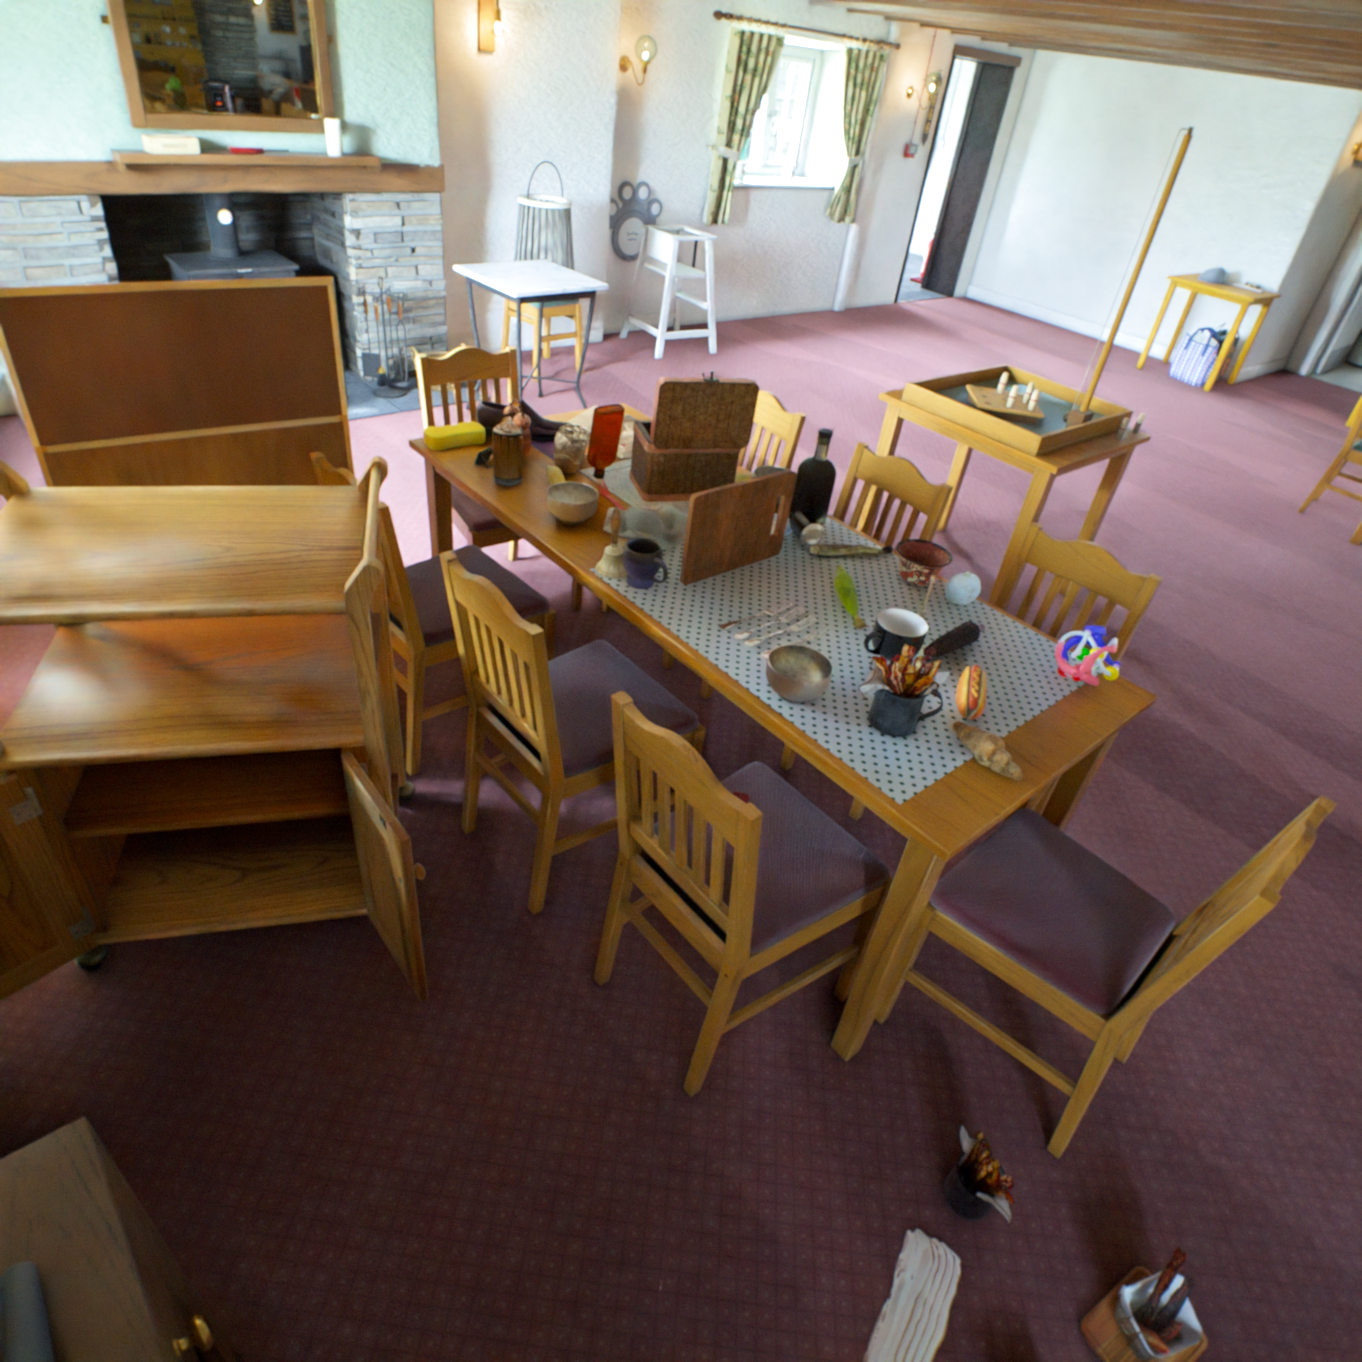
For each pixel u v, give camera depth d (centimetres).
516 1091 177.6
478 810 239.4
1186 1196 174.8
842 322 737.9
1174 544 440.6
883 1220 165.2
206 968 191.5
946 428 328.9
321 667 182.2
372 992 191.7
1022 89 782.7
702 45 558.9
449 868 222.0
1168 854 256.0
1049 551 228.5
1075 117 760.6
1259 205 680.3
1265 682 341.7
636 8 518.4
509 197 514.5
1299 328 777.2
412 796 237.4
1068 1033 203.0
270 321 203.4
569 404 502.4
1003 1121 183.9
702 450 232.0
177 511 167.3
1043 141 787.5
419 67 425.1
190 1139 162.5
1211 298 726.8
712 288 593.1
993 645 197.5
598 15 491.7
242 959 194.4
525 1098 176.7
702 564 203.2
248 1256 148.4
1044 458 303.0
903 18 629.8
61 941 172.3
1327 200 660.1
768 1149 173.9
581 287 427.3
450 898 214.6
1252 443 598.4
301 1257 149.3
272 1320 141.4
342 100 411.1
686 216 620.7
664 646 193.5
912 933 168.1
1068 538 431.1
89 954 185.0
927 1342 148.8
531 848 230.6
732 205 642.0
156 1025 179.6
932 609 207.6
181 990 186.5
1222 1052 203.2
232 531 163.5
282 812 178.7
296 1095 171.7
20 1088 165.9
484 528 280.7
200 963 192.2
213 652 182.1
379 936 203.5
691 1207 163.4
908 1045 196.1
